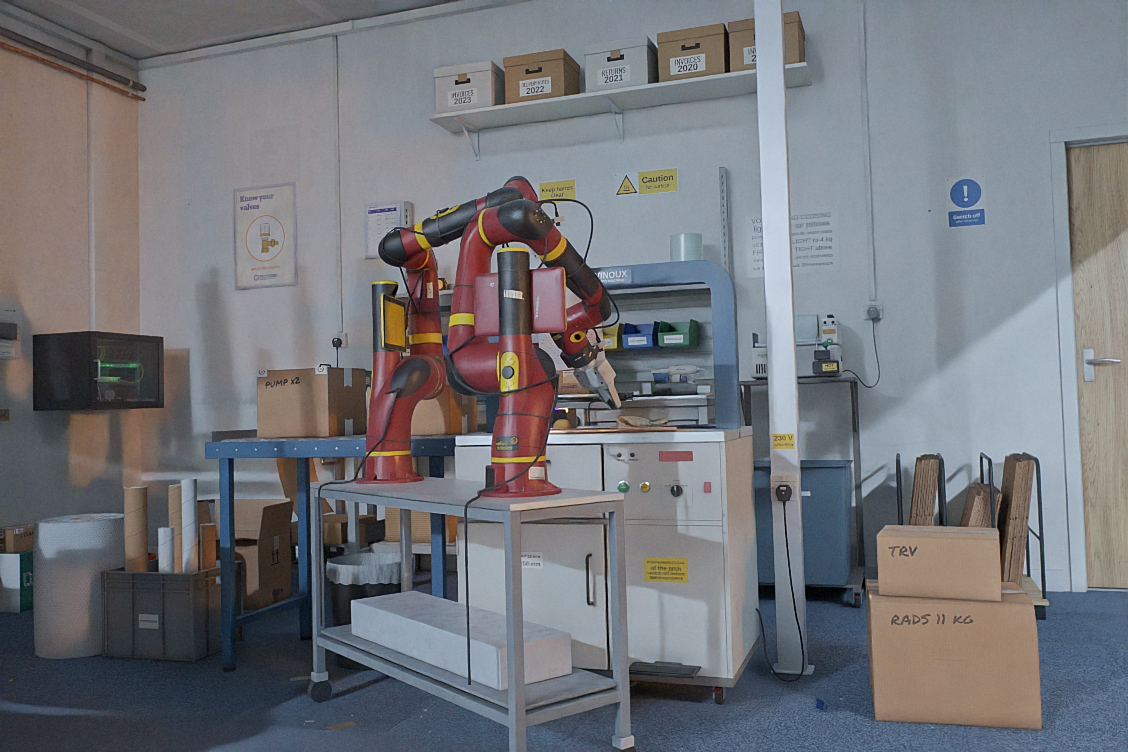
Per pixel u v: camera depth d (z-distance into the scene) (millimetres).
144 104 6130
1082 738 2470
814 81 4738
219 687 3151
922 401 4530
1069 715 2648
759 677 3094
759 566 4154
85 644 3607
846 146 4679
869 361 4615
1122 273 4337
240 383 5824
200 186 5965
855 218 4655
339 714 2835
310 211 5692
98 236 5739
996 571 2584
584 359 2877
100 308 5731
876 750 2426
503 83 5178
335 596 3350
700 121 4923
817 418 4688
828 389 4675
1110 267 4353
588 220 5110
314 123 5700
